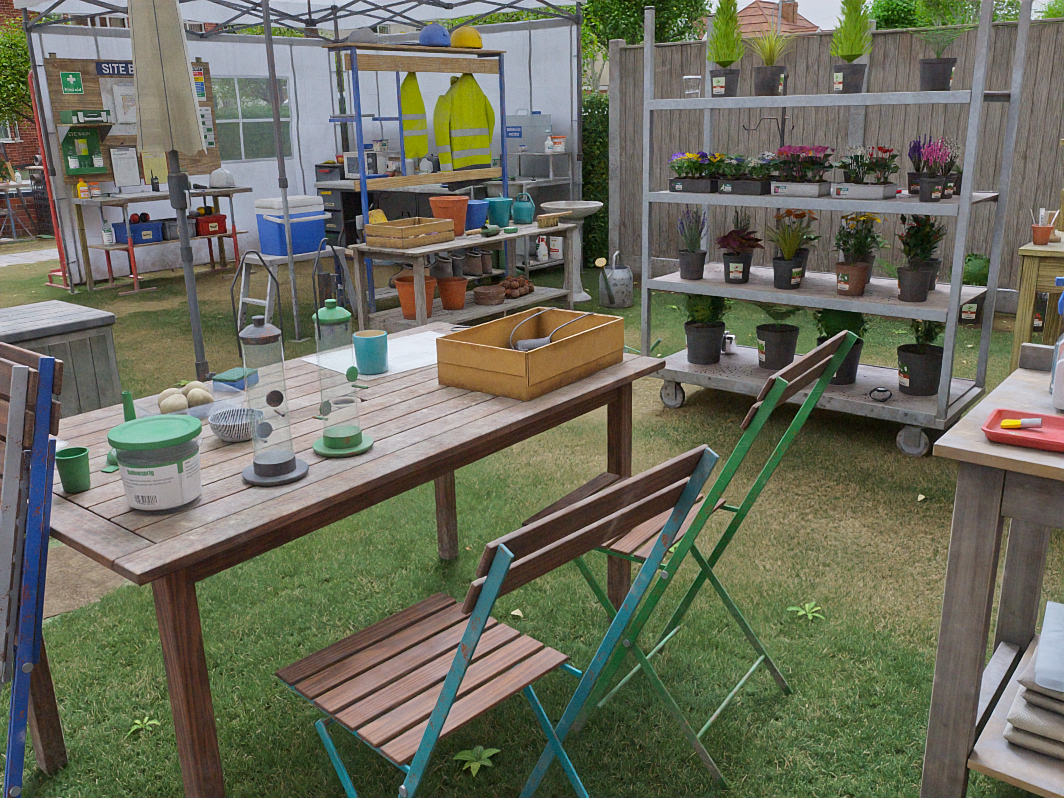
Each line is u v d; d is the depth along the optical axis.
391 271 8.260
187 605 1.425
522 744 2.042
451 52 6.597
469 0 6.403
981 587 1.548
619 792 1.879
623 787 1.899
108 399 3.952
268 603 2.642
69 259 7.505
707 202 3.856
